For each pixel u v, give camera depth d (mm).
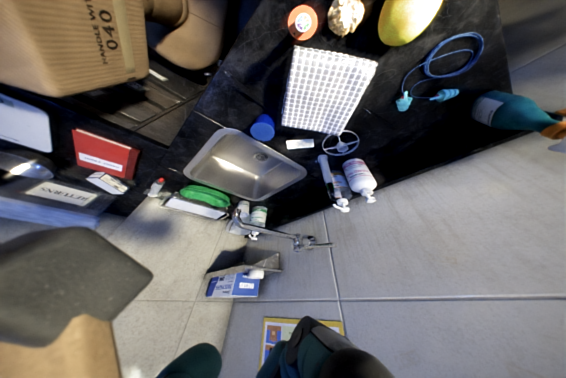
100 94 535
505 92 356
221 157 751
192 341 562
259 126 372
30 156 528
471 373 246
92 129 481
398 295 352
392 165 529
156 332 525
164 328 541
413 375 280
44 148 520
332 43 307
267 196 733
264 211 797
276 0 264
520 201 312
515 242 288
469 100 391
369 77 296
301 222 701
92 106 495
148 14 492
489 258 297
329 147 509
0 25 214
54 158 577
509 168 350
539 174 315
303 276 540
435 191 420
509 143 374
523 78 434
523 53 473
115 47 342
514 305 254
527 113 310
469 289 292
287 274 590
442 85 365
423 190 441
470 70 341
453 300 297
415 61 329
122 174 628
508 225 305
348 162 540
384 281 383
